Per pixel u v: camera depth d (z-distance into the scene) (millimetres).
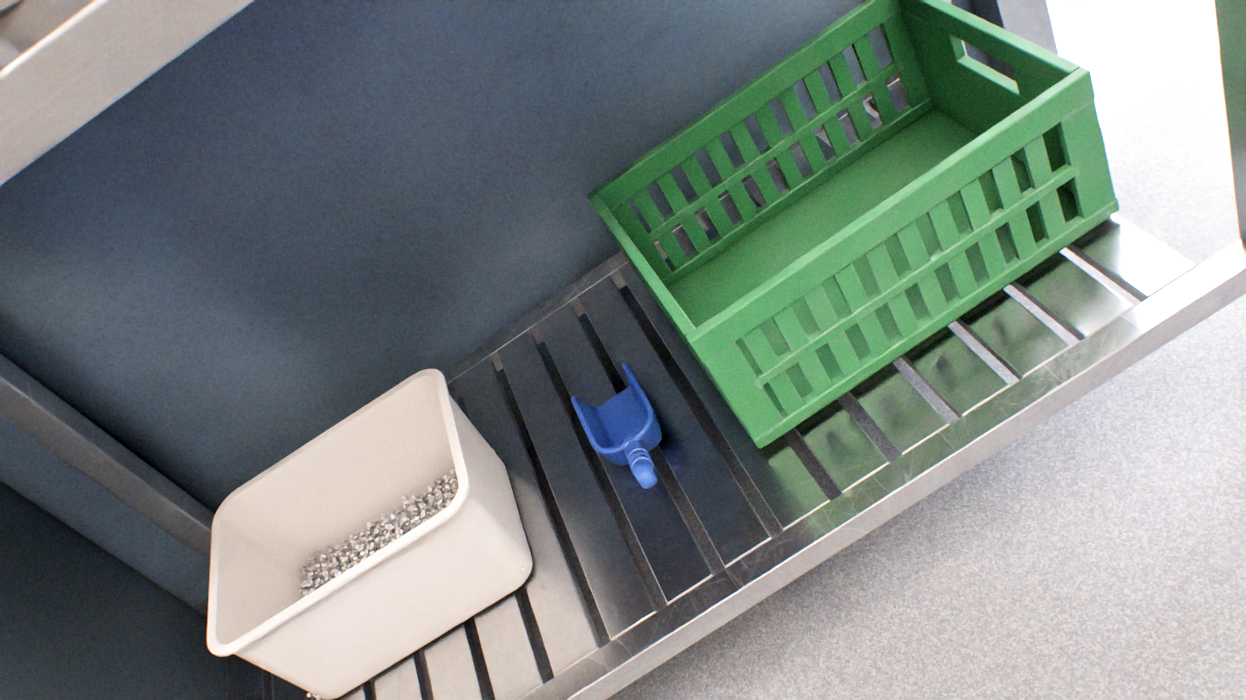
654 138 1260
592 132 1230
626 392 1117
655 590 1209
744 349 1062
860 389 963
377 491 1137
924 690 977
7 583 1165
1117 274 903
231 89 1078
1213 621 891
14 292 1131
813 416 970
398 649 1014
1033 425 877
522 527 1055
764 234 1166
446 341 1337
